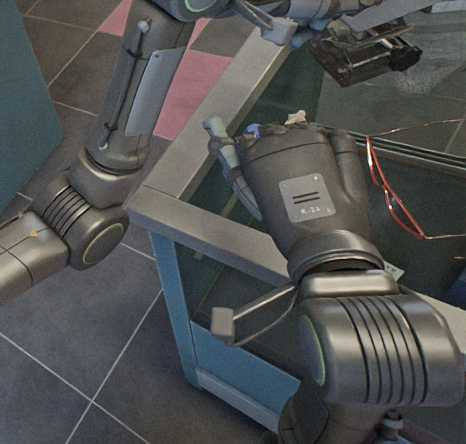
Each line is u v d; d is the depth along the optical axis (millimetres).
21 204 2061
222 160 527
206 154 770
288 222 445
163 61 501
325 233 419
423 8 708
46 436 1508
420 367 341
